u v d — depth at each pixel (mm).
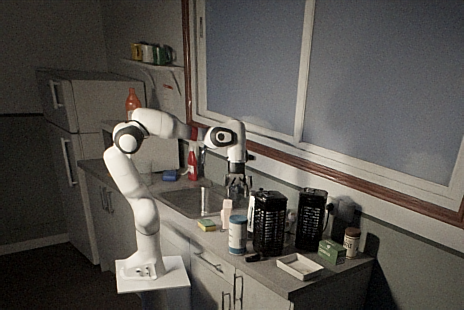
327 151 2160
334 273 1933
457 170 1713
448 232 1808
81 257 3692
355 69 1909
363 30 1822
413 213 1900
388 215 1999
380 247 2091
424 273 1958
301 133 2252
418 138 1799
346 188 2127
